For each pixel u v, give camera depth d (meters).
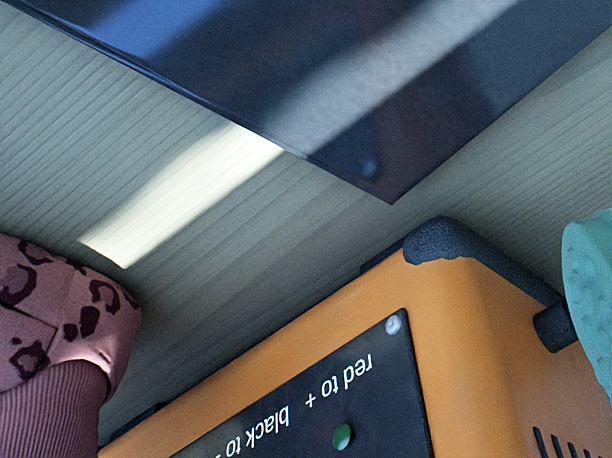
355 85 0.243
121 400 0.347
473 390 0.236
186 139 0.254
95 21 0.206
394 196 0.284
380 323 0.273
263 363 0.305
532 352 0.278
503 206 0.320
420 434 0.233
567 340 0.292
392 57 0.239
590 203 0.334
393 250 0.314
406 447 0.234
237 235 0.292
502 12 0.238
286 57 0.229
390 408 0.247
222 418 0.300
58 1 0.199
